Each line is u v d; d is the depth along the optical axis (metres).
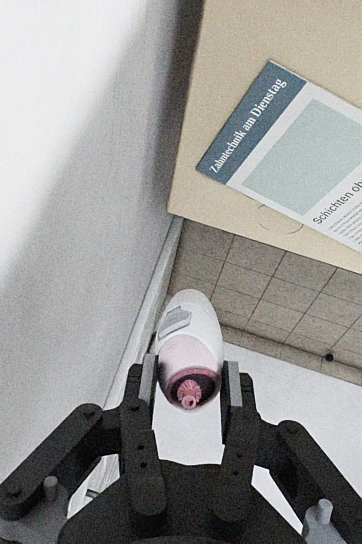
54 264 0.493
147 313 1.493
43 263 0.458
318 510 0.208
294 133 0.692
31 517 0.201
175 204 0.879
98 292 0.767
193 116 0.721
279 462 0.242
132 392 0.263
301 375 2.752
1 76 0.280
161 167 1.012
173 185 0.843
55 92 0.361
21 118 0.321
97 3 0.387
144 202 0.936
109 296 0.880
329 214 0.792
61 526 0.199
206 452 2.518
